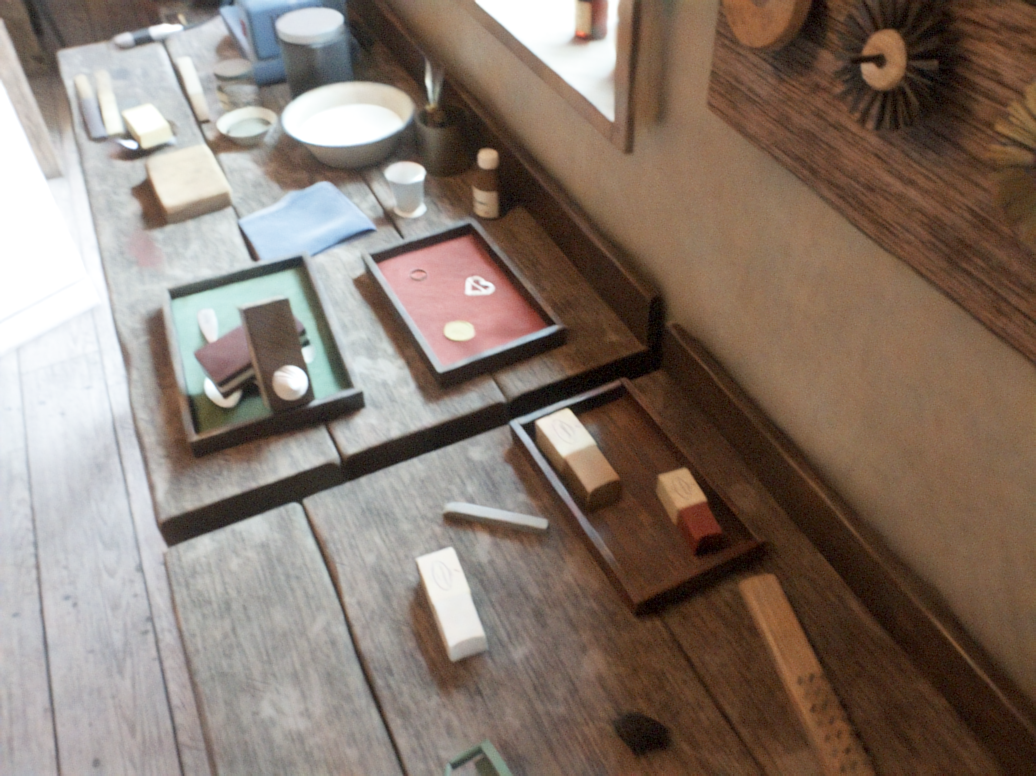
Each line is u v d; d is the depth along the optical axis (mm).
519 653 821
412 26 1643
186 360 1105
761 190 831
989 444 670
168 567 902
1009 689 706
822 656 808
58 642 1810
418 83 1620
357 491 962
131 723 1682
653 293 1058
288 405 1004
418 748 761
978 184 577
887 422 772
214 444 998
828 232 763
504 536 915
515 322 1135
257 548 913
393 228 1313
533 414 997
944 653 752
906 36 564
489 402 1053
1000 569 701
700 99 874
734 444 973
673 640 827
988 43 536
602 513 923
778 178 802
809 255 797
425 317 1148
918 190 626
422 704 789
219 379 1006
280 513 945
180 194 1329
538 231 1293
